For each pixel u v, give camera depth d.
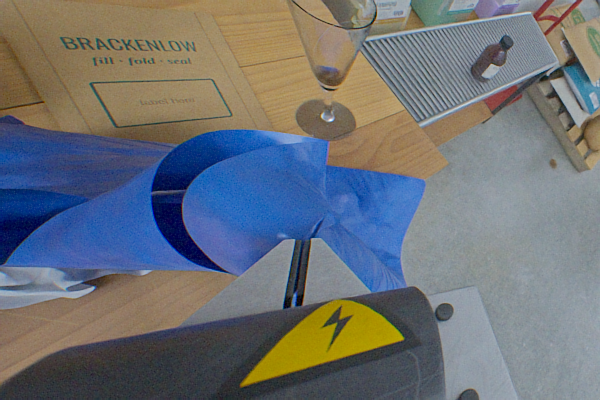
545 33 1.451
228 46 0.316
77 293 0.215
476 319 0.091
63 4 0.245
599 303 1.908
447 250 1.245
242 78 0.316
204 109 0.289
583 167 2.042
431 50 0.707
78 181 0.145
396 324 0.058
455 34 0.746
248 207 0.105
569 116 1.959
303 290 0.091
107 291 0.229
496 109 1.420
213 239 0.105
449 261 1.239
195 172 0.148
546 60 1.021
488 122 1.592
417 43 0.663
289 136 0.169
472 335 0.085
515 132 1.727
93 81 0.247
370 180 0.381
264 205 0.109
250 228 0.104
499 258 1.427
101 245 0.116
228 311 0.076
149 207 0.115
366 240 0.380
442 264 1.214
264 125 0.319
